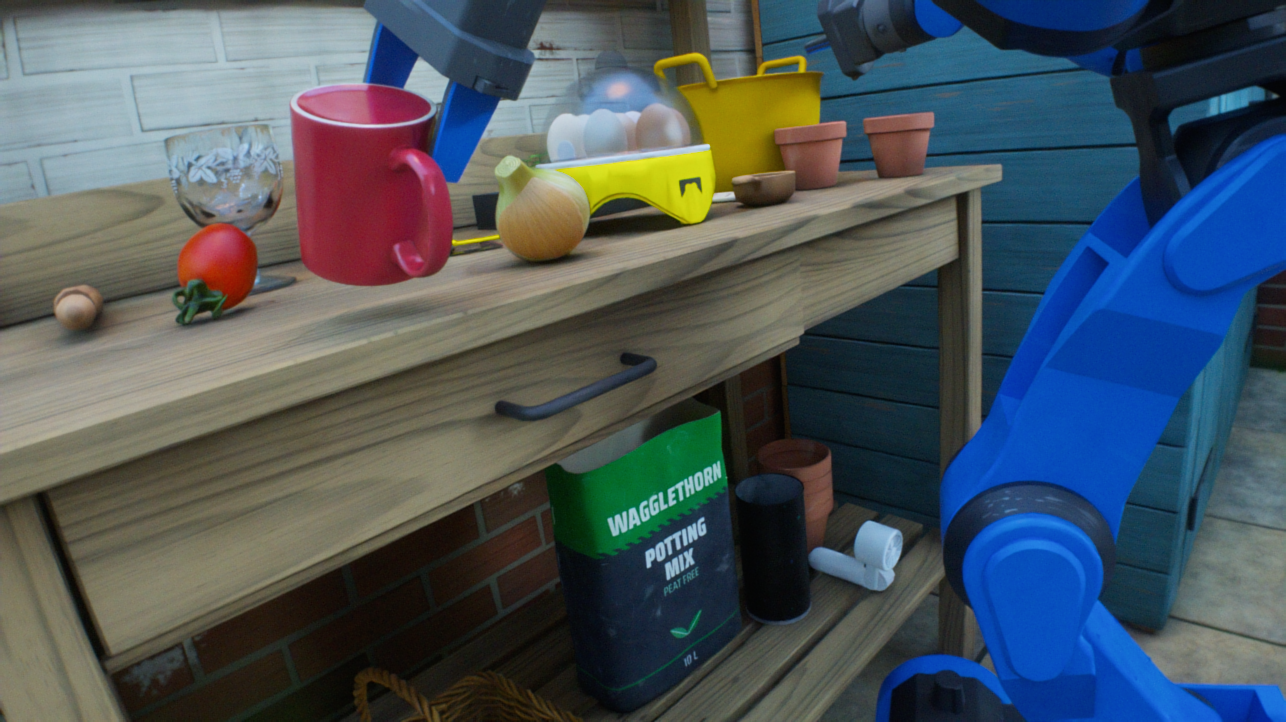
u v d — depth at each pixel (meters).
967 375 1.123
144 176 0.799
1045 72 1.166
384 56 0.435
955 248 1.067
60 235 0.697
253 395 0.361
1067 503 0.591
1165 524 1.218
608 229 0.796
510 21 0.384
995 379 1.369
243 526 0.391
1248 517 1.592
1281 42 0.452
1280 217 0.464
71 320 0.510
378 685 1.088
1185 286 0.498
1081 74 1.127
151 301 0.694
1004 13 0.272
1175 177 0.519
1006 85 1.212
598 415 0.575
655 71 1.033
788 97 1.024
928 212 0.988
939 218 1.016
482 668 1.065
